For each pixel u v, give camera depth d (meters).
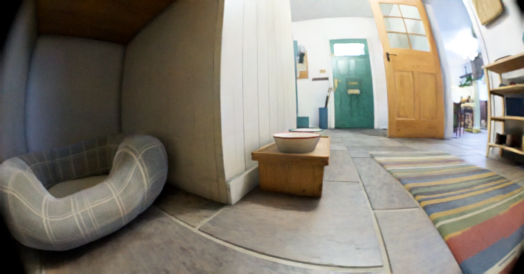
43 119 0.233
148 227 0.285
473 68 2.103
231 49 0.449
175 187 0.544
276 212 0.408
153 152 0.353
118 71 0.698
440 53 1.145
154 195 0.355
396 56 1.449
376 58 2.768
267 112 0.727
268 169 0.535
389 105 1.579
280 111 0.905
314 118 3.450
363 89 2.979
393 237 0.231
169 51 0.499
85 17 0.273
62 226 0.080
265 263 0.230
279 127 0.891
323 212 0.389
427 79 1.291
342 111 3.211
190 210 0.399
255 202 0.467
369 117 2.993
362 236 0.266
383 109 2.848
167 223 0.320
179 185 0.533
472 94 2.625
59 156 0.228
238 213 0.403
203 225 0.337
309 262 0.225
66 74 0.348
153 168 0.336
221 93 0.420
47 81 0.228
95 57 0.515
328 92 2.982
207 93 0.435
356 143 1.409
